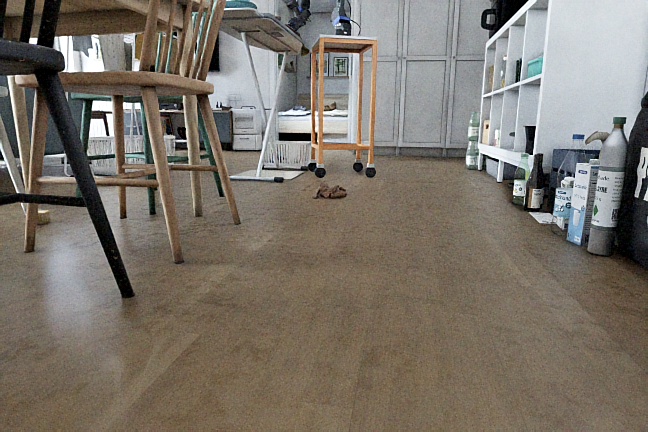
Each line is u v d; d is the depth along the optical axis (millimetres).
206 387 540
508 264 1036
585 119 1725
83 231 1296
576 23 1661
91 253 1081
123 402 507
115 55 2553
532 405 510
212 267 990
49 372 564
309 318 737
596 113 1712
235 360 603
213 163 1879
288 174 2766
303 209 1672
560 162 1657
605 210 1086
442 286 891
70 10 1415
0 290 834
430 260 1061
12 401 503
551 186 1745
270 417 486
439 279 931
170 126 5492
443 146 4452
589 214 1183
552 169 1745
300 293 845
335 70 8700
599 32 1652
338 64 8675
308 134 9118
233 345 644
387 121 4523
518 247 1183
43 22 682
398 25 4304
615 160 1057
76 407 496
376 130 4564
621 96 1682
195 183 1489
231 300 807
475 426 474
